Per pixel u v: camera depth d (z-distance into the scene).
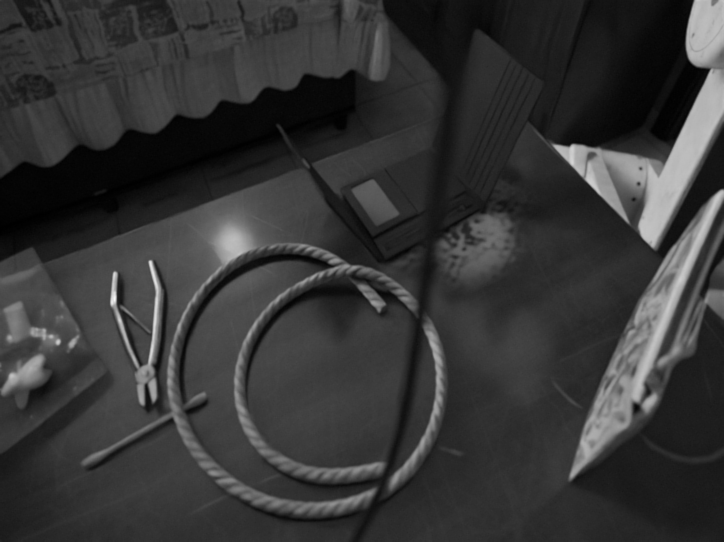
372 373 0.304
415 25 2.087
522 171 0.405
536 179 0.400
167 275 0.347
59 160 1.318
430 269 0.092
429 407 0.291
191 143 1.546
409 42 2.178
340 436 0.282
